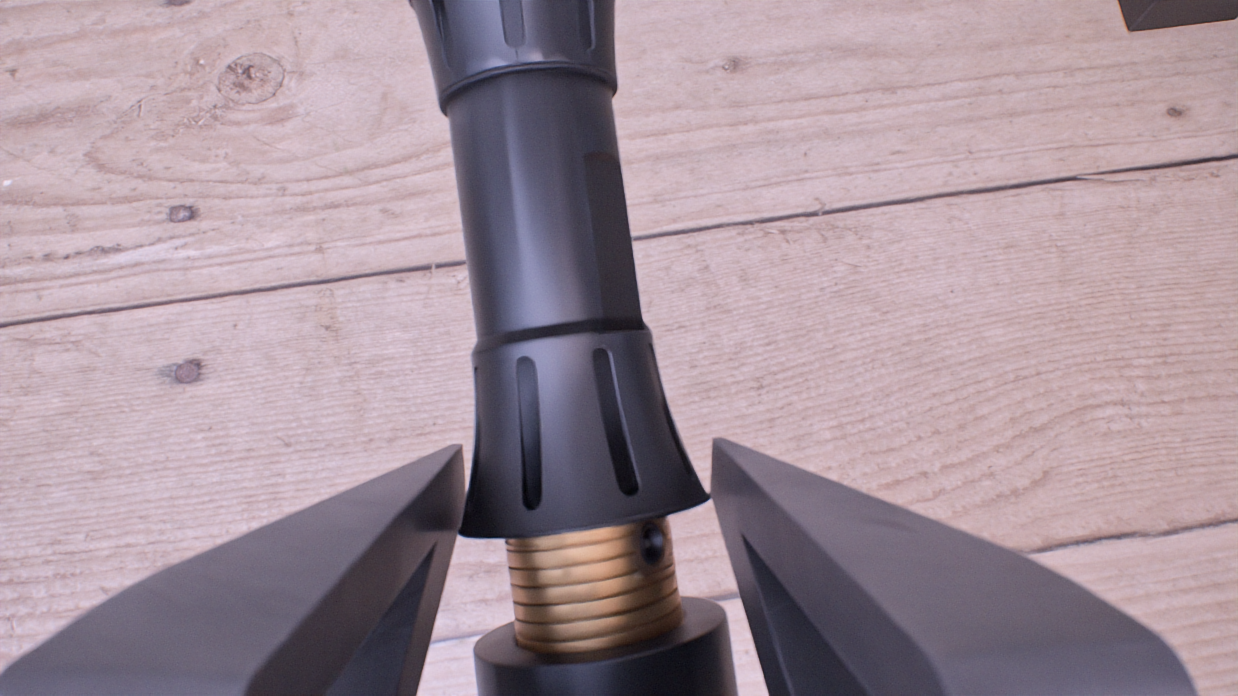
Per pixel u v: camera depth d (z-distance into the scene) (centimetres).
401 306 50.1
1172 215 52.2
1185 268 51.4
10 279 50.1
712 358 49.6
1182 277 51.2
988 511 47.6
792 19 55.2
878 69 54.4
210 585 8.7
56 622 45.5
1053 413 49.1
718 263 51.0
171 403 48.5
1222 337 50.3
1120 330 50.3
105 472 47.5
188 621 8.0
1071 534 47.4
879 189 52.3
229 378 48.9
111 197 51.5
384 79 53.7
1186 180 52.8
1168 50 55.0
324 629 8.6
